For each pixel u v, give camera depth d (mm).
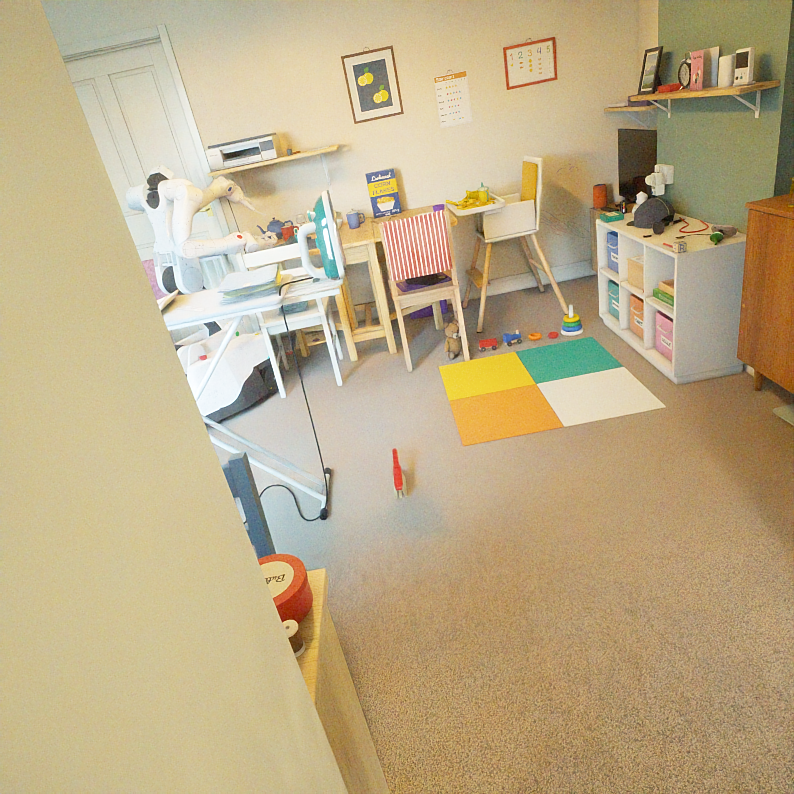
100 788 146
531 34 3639
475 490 2255
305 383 3526
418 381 3245
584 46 3685
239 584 269
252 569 291
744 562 1702
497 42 3647
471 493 2243
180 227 2812
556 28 3633
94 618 157
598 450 2337
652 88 2817
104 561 167
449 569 1903
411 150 3894
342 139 3840
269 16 3518
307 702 340
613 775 1259
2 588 127
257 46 3583
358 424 2924
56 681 138
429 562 1950
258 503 1089
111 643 163
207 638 224
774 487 1957
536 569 1831
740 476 2038
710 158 2641
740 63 2164
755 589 1612
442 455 2522
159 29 3502
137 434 201
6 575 129
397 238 3021
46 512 146
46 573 142
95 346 185
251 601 280
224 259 4219
